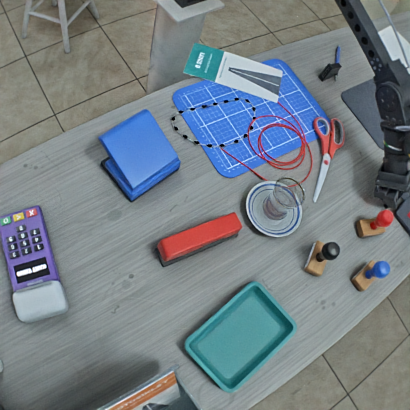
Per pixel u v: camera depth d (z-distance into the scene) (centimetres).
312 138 82.8
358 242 76.2
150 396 45.9
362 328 169.4
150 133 68.1
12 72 184.9
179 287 67.0
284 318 66.3
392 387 161.1
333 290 71.7
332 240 75.3
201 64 84.4
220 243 70.7
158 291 66.1
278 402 151.4
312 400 153.8
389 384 161.4
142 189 68.9
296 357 65.9
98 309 63.2
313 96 87.7
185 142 77.1
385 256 76.3
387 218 70.2
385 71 64.1
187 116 79.0
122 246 67.7
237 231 68.7
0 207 65.9
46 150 71.4
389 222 70.3
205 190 74.2
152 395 46.1
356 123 87.4
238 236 72.2
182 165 75.2
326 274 72.6
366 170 83.0
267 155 78.8
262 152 79.1
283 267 71.6
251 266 70.6
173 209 71.8
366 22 63.3
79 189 69.9
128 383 59.7
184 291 66.9
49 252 62.1
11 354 57.5
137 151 67.0
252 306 67.6
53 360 58.7
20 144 171.8
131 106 78.0
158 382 42.6
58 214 67.6
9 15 199.0
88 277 64.8
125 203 70.6
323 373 159.0
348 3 62.8
